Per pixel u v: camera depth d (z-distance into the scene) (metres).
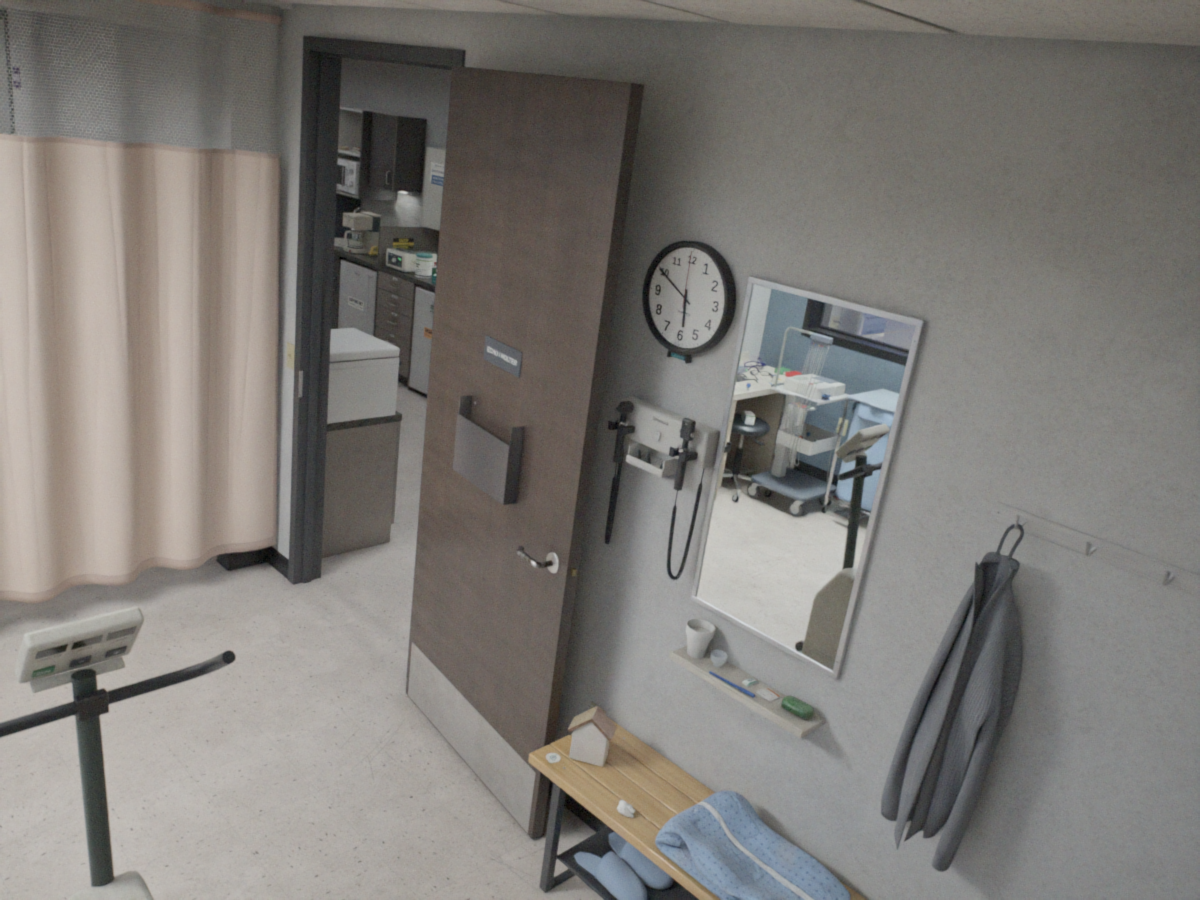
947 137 2.147
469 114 3.114
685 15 2.413
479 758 3.493
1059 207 2.004
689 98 2.626
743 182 2.543
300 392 4.371
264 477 4.547
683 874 2.583
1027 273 2.068
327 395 4.474
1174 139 1.842
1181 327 1.880
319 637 4.278
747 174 2.530
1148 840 2.062
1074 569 2.089
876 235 2.300
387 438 5.019
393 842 3.179
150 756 3.418
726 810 2.679
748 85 2.489
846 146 2.321
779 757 2.737
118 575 4.558
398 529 5.418
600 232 2.638
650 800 2.846
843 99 2.309
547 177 2.809
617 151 2.548
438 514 3.561
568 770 2.927
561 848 3.251
